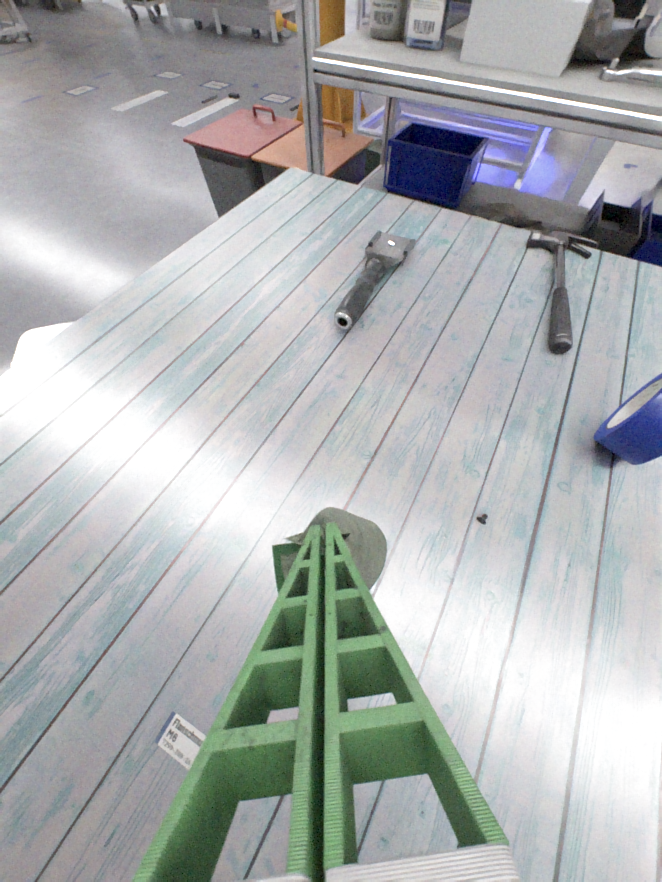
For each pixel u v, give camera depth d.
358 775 0.059
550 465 0.400
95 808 0.250
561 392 0.457
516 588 0.330
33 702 0.282
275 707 0.073
